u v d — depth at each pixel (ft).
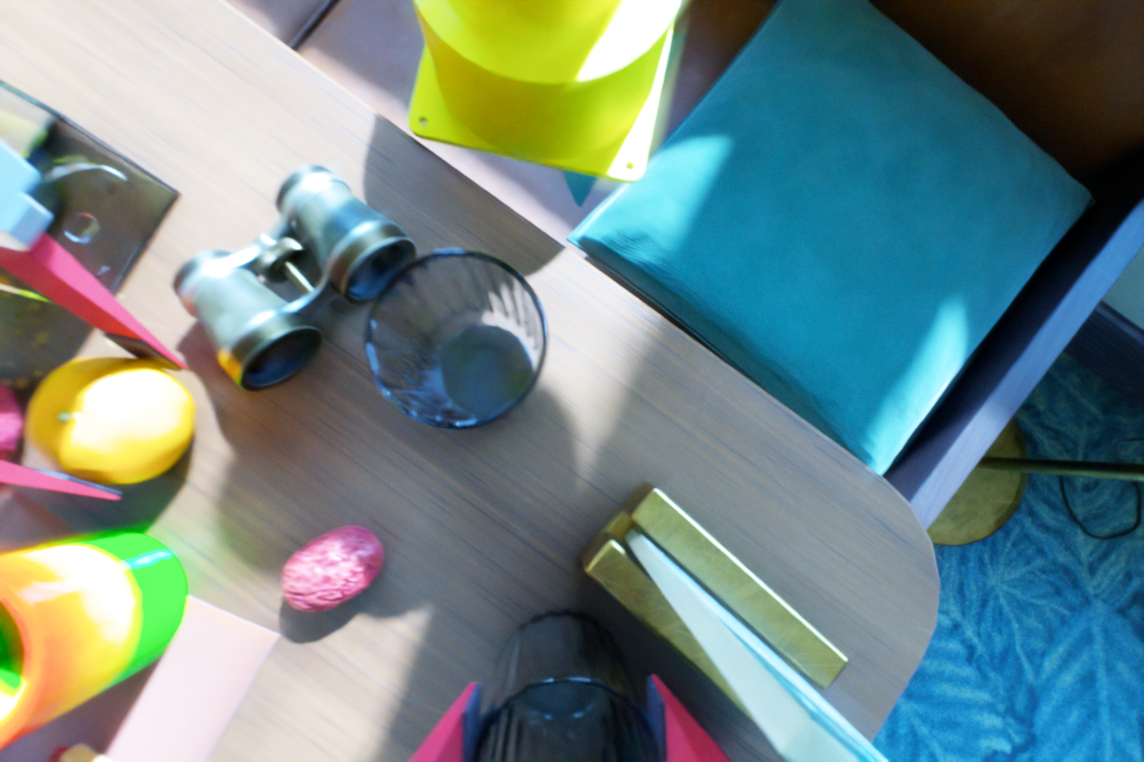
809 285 1.672
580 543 1.015
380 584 0.987
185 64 1.034
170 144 1.022
